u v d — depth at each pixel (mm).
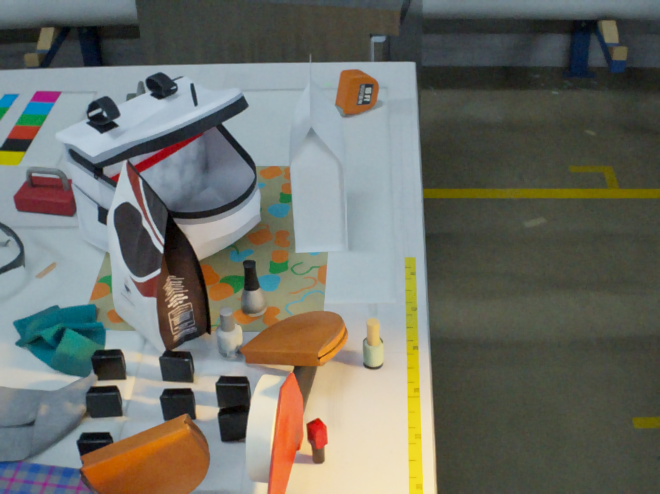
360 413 1222
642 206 3018
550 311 2655
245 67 1945
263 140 1726
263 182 1622
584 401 2394
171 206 1556
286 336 1270
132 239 1272
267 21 2225
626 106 3497
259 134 1742
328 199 1428
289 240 1498
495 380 2461
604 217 2979
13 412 1232
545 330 2598
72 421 1204
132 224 1275
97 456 1060
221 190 1581
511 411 2378
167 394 1203
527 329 2603
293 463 1162
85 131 1406
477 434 2325
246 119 1785
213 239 1375
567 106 3505
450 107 3518
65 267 1465
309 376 1234
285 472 1098
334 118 1454
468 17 3222
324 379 1270
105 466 1057
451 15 3211
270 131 1749
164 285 1266
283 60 2277
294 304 1383
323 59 2253
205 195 1595
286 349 1238
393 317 1358
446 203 3059
